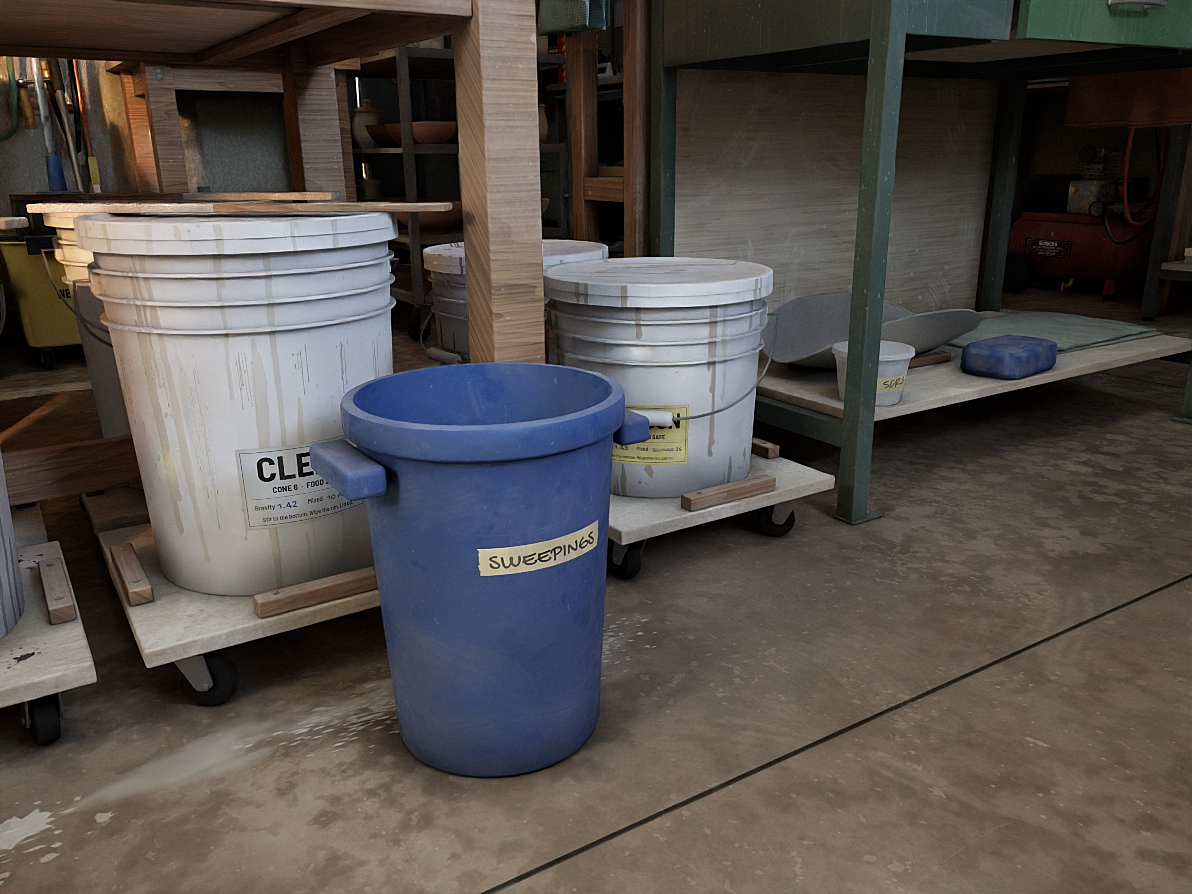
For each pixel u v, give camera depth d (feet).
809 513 4.759
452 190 22.109
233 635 3.032
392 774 2.802
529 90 3.188
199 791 2.743
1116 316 10.061
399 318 10.556
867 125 4.129
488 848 2.500
